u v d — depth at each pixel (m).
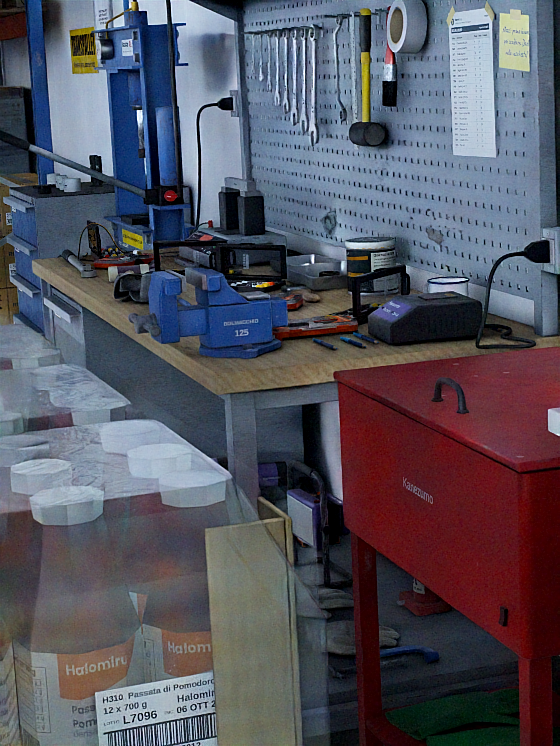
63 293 4.588
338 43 4.059
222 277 3.046
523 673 2.315
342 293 3.803
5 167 8.661
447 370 2.877
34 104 7.693
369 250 3.723
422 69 3.573
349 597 3.706
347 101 4.042
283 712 0.912
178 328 3.038
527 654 2.280
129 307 3.752
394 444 2.676
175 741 0.896
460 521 2.445
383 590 3.770
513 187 3.205
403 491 2.660
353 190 4.068
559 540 2.261
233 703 0.900
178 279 3.004
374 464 2.778
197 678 0.894
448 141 3.481
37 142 7.728
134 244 5.316
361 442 2.829
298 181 4.475
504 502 2.286
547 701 2.314
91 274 4.302
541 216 3.070
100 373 4.354
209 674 0.896
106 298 3.914
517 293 3.238
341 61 4.052
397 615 3.599
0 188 7.772
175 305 3.027
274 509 0.911
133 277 3.845
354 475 2.882
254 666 0.901
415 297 3.190
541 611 2.271
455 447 2.433
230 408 2.969
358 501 2.876
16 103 8.621
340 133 4.114
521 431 2.397
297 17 4.336
